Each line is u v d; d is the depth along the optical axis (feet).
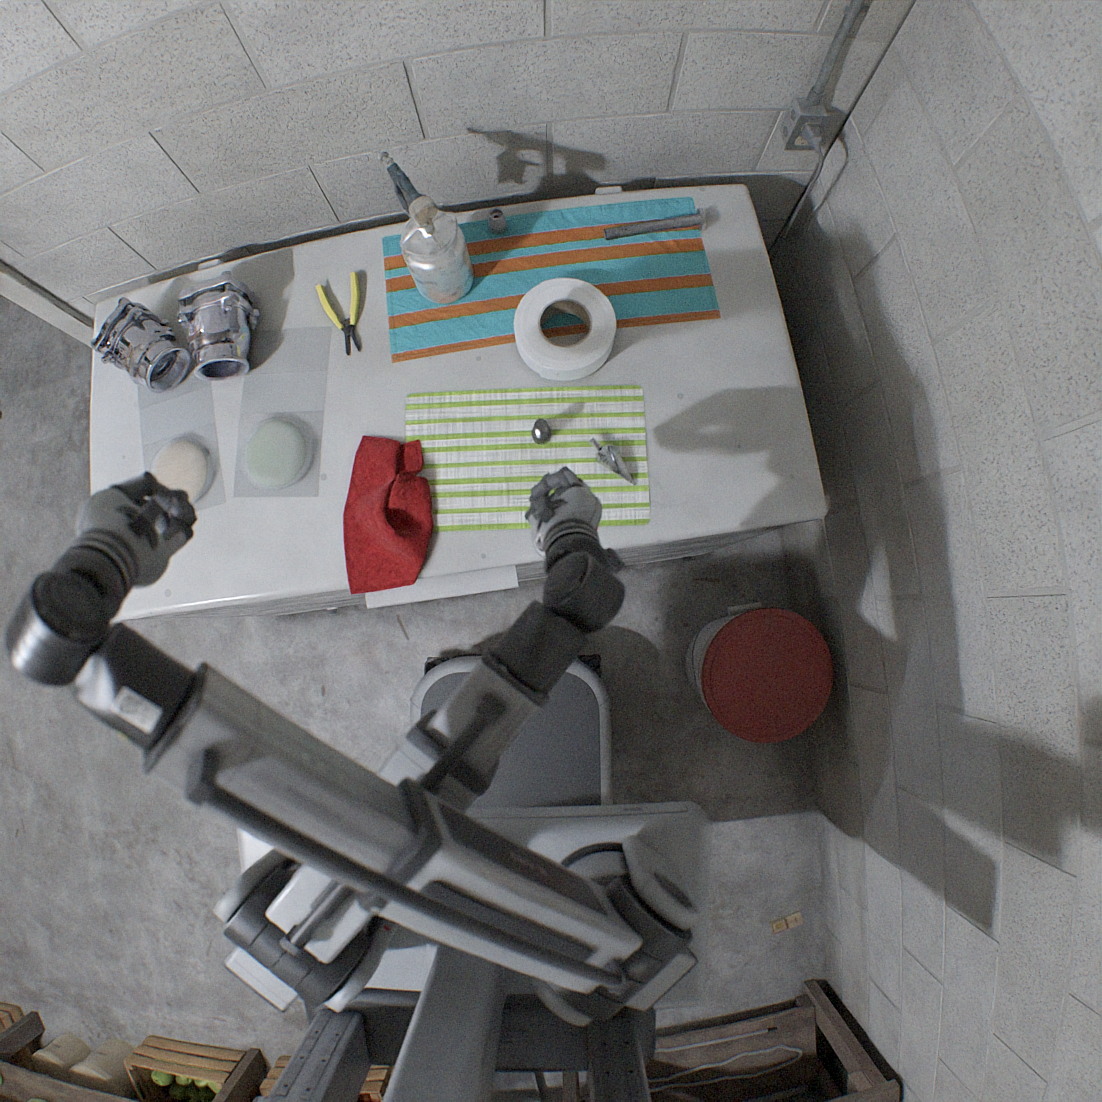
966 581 3.251
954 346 3.014
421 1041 1.746
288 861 2.380
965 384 2.989
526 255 3.590
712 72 3.016
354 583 3.415
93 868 5.931
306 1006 2.445
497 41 2.651
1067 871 2.401
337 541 3.442
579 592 2.006
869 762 4.730
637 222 3.611
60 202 2.921
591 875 2.303
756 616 4.992
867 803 4.803
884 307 3.631
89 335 4.412
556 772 5.237
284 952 1.926
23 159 2.462
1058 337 2.239
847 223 3.810
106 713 1.243
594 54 2.820
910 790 4.087
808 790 6.048
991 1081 2.721
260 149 3.079
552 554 2.184
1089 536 2.255
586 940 1.834
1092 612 2.274
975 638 3.209
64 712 6.099
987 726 3.134
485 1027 1.888
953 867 3.487
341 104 2.892
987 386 2.810
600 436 3.488
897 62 2.727
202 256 3.973
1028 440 2.575
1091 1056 1.914
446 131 3.282
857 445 4.351
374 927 2.373
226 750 1.340
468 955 2.349
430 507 3.409
